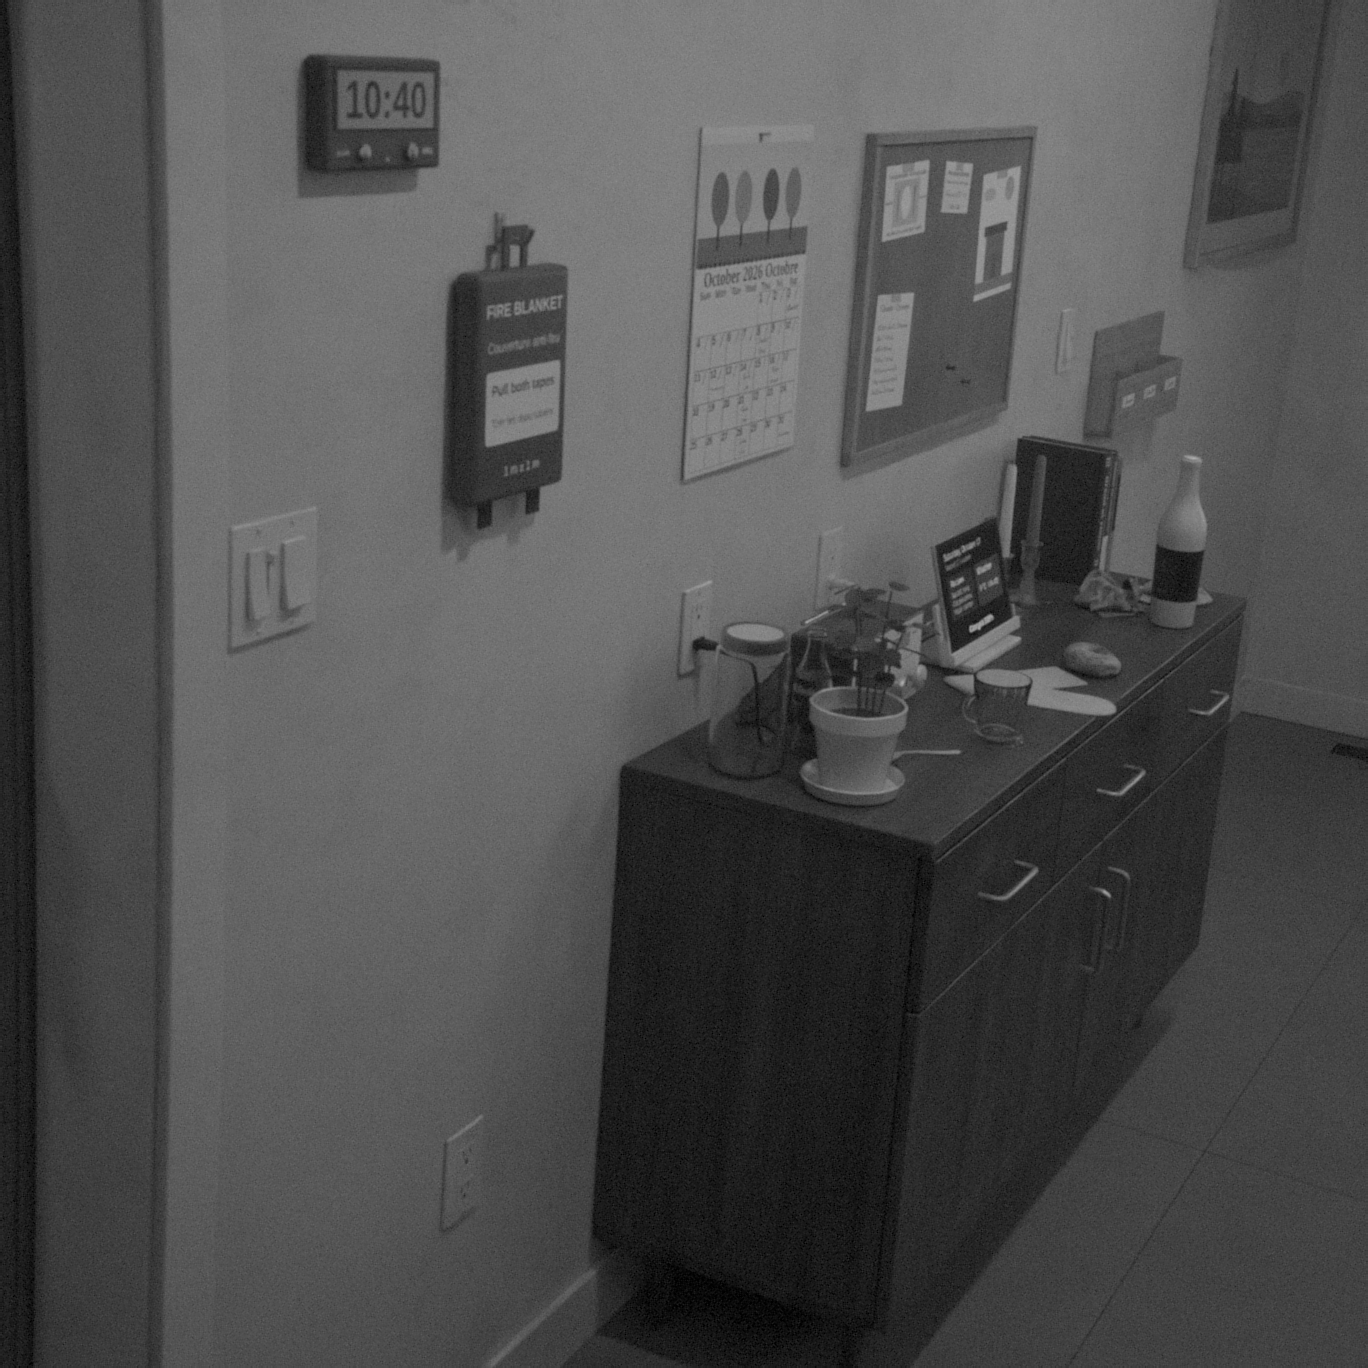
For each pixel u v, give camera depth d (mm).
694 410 2729
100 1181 2100
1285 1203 3484
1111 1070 3847
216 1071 2107
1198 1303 3195
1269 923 4542
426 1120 2500
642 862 2767
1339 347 5593
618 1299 3029
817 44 2861
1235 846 4942
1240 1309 3192
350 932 2287
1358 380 5593
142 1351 2127
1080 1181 3480
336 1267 2396
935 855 2599
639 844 2763
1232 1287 3243
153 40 1788
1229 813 5143
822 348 3051
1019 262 3655
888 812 2671
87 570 1938
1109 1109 3712
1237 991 4210
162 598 1920
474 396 2241
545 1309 2857
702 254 2674
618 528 2625
